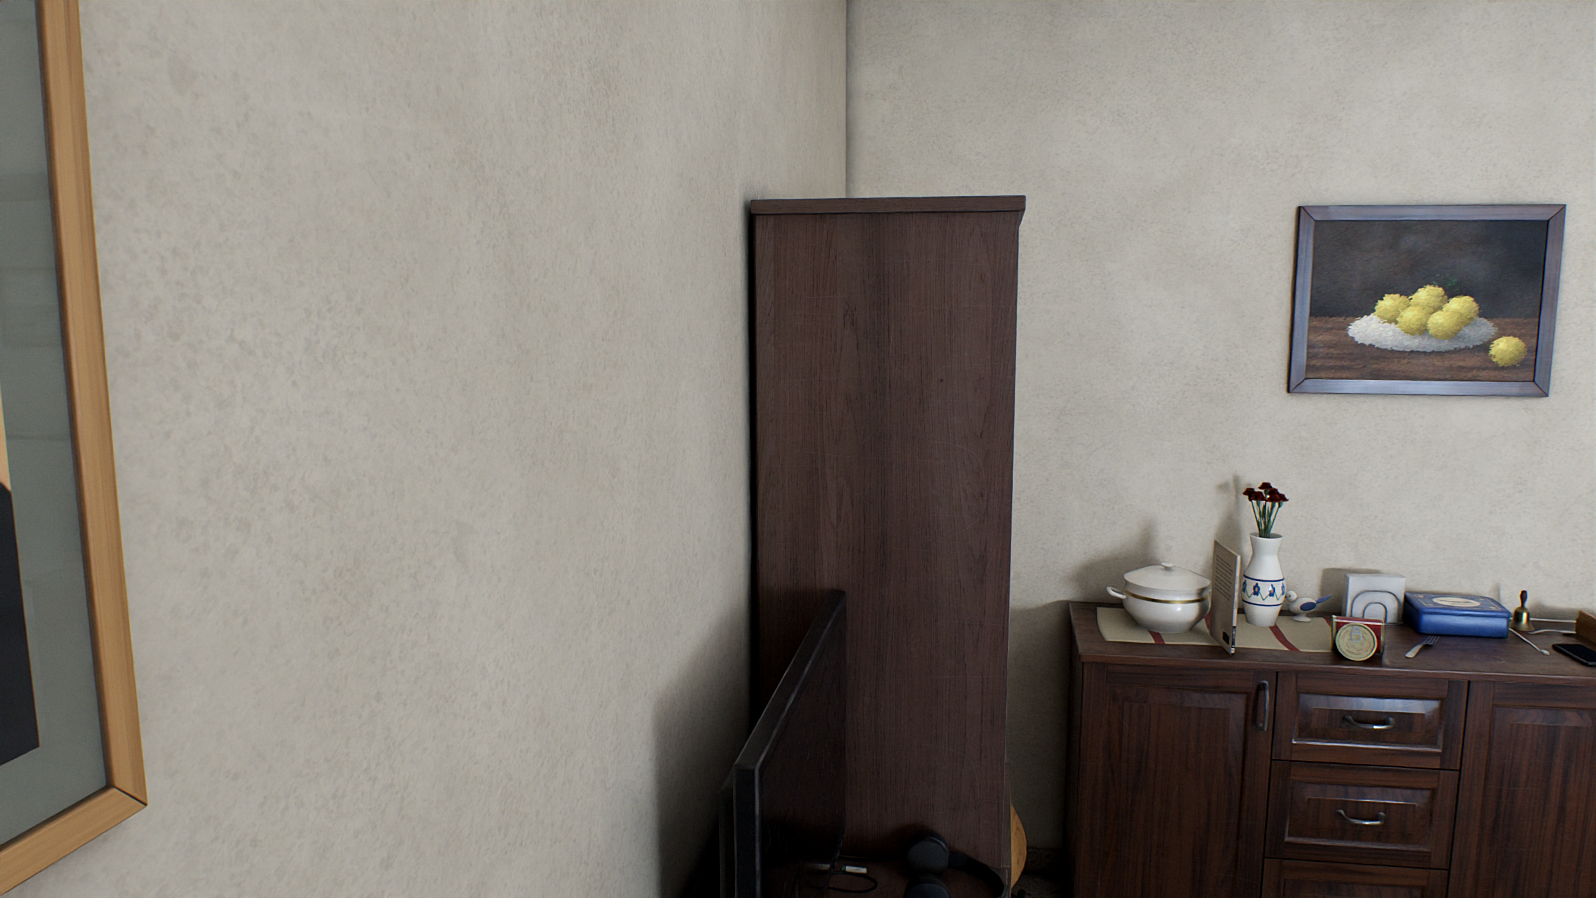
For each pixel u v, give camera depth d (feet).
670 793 5.027
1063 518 10.365
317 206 2.320
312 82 2.289
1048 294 10.086
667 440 4.861
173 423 1.923
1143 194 9.809
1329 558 9.985
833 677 5.892
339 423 2.421
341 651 2.446
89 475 1.671
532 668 3.480
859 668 6.472
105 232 1.760
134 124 1.813
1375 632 8.699
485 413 3.120
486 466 3.134
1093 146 9.824
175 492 1.931
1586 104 9.061
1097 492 10.272
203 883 2.015
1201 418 10.006
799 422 6.317
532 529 3.458
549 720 3.623
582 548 3.884
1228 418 9.964
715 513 5.728
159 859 1.904
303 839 2.317
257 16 2.109
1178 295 9.884
